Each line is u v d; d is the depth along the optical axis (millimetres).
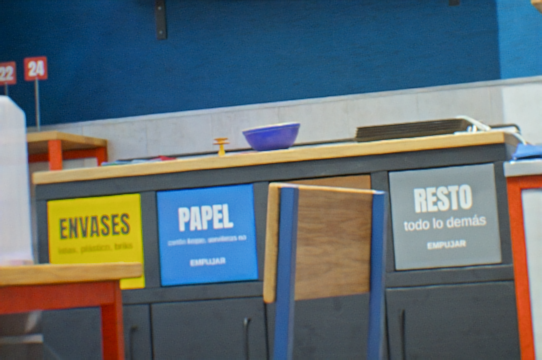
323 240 2239
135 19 4428
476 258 3576
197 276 3767
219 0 4360
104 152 4374
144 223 3820
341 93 4223
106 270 2577
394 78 4185
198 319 3746
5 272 2218
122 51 4427
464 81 4128
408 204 3638
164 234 3805
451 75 4141
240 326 3714
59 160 4084
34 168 4461
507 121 4082
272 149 3811
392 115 4174
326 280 2251
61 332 3845
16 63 4520
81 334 3829
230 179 3770
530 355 3454
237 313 3720
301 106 4251
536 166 3487
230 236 3755
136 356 3781
